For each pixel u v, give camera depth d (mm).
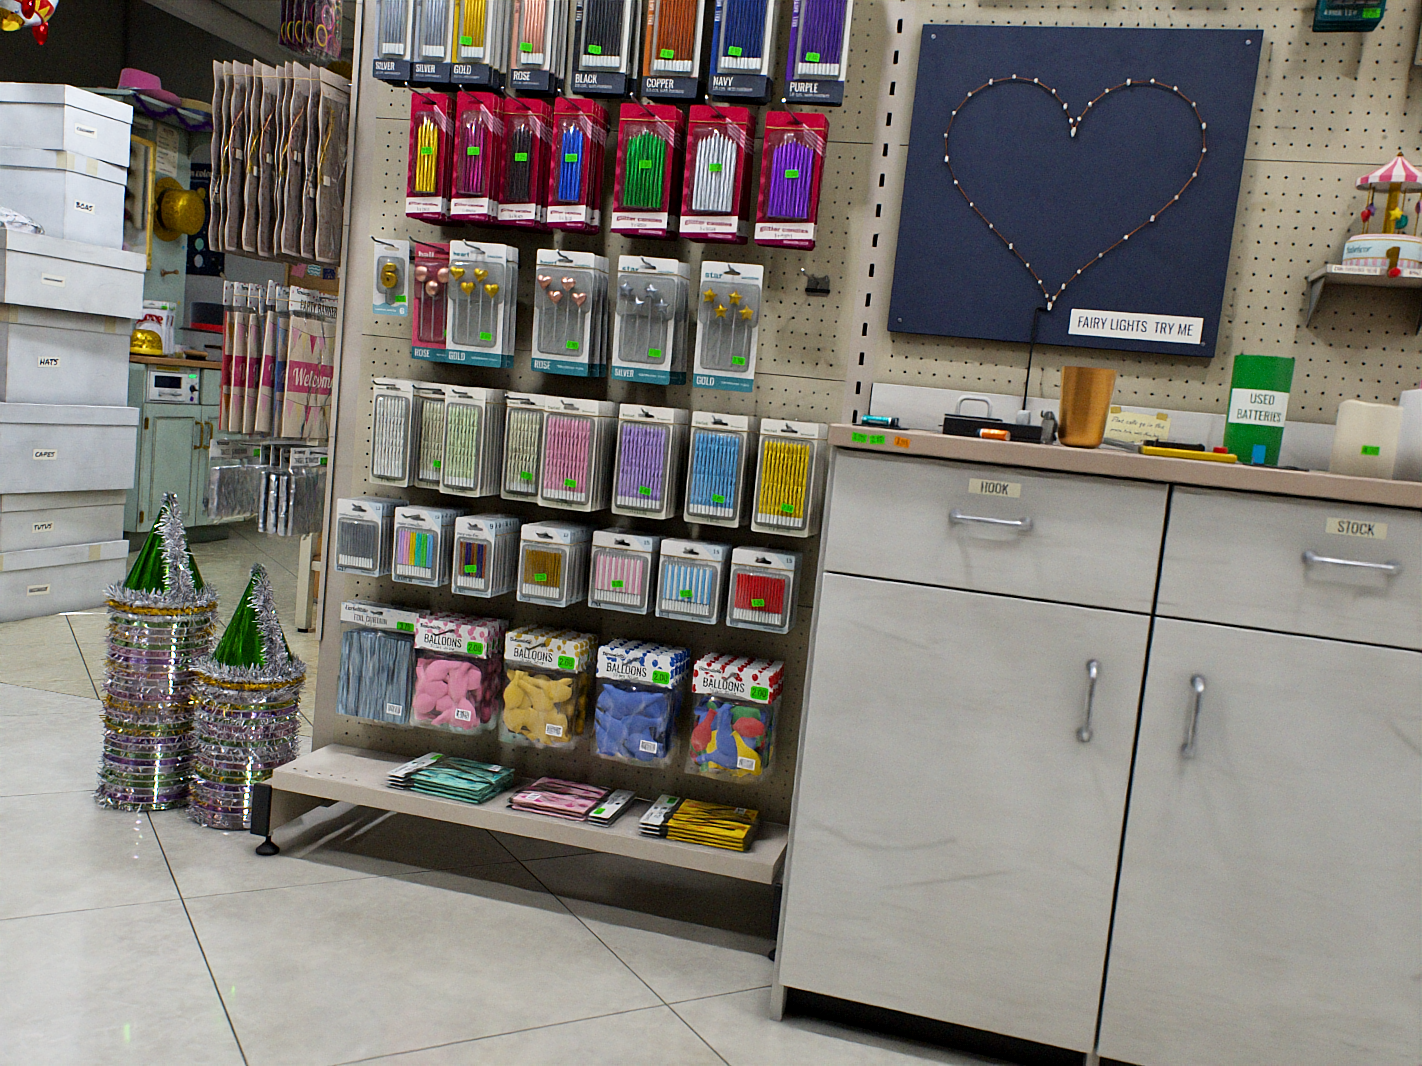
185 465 5750
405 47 2250
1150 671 1744
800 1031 1917
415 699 2335
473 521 2232
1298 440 2033
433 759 2405
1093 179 2072
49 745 2891
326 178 2401
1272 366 1906
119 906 2115
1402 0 1963
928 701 1824
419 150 2259
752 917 2315
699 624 2320
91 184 4239
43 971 1883
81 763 2791
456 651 2311
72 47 6694
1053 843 1795
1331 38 1990
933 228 2142
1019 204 2104
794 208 2118
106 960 1931
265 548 6035
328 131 2397
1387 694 1672
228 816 2486
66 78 6678
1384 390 2008
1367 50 1979
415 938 2097
